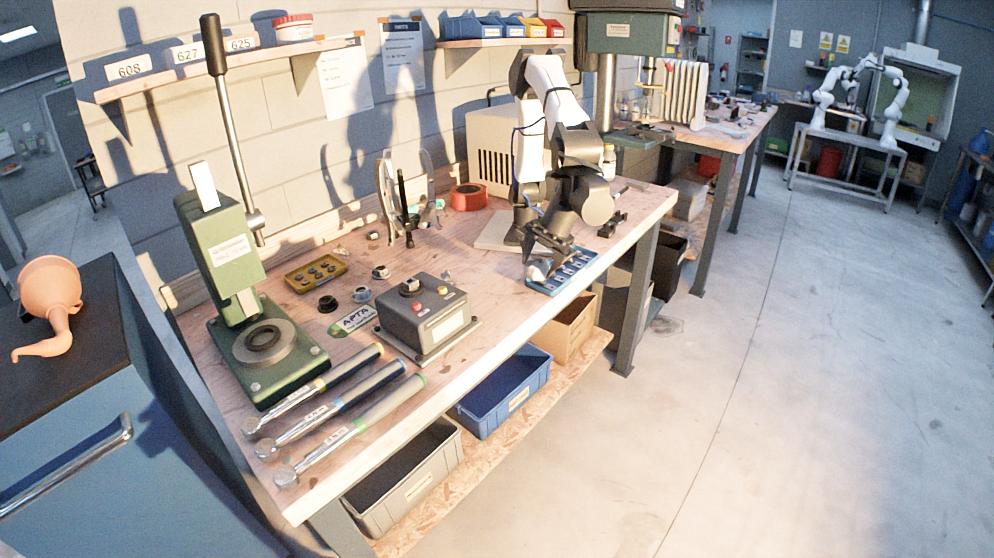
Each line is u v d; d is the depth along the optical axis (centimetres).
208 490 72.6
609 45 149.7
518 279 87.0
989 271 183.6
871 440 124.2
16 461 39.5
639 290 149.5
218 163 78.7
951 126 292.3
